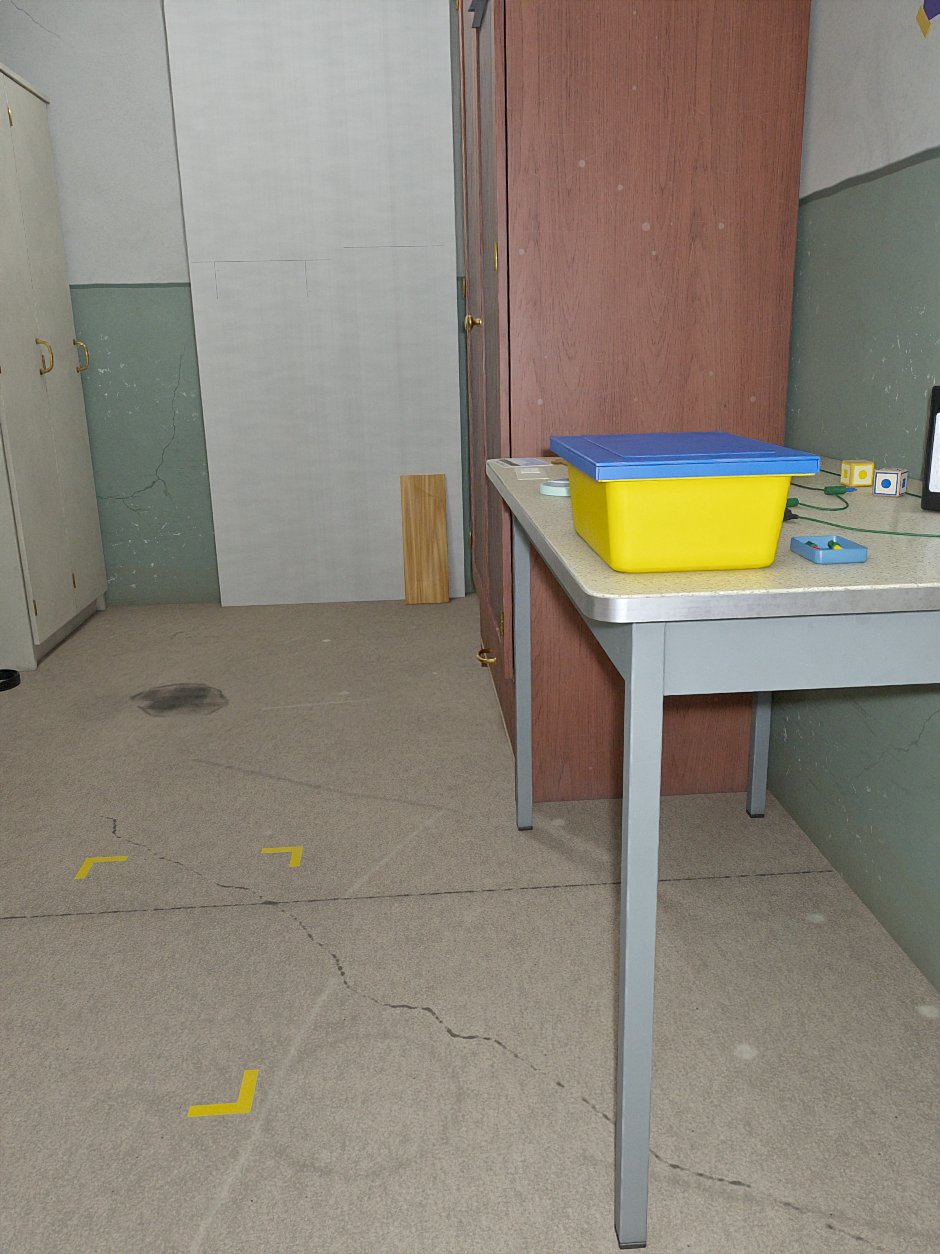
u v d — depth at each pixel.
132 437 3.754
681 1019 1.442
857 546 0.942
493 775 2.283
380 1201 1.145
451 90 3.441
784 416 1.949
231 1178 1.182
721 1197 1.140
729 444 0.959
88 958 1.623
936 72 1.388
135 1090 1.328
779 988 1.506
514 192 1.804
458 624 3.545
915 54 1.441
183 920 1.726
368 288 3.597
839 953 1.588
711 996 1.491
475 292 2.506
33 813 2.147
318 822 2.075
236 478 3.748
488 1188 1.160
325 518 3.813
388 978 1.553
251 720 2.663
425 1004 1.489
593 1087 1.314
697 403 1.931
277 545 3.828
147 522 3.844
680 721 2.111
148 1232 1.112
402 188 3.514
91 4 3.360
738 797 2.142
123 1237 1.107
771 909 1.716
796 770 2.010
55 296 3.399
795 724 2.005
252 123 3.425
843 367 1.719
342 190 3.502
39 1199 1.159
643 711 0.906
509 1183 1.166
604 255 1.844
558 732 2.098
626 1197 1.057
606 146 1.794
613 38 1.747
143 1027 1.453
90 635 3.519
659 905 1.737
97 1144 1.238
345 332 3.633
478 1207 1.134
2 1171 1.201
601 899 1.760
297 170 3.475
